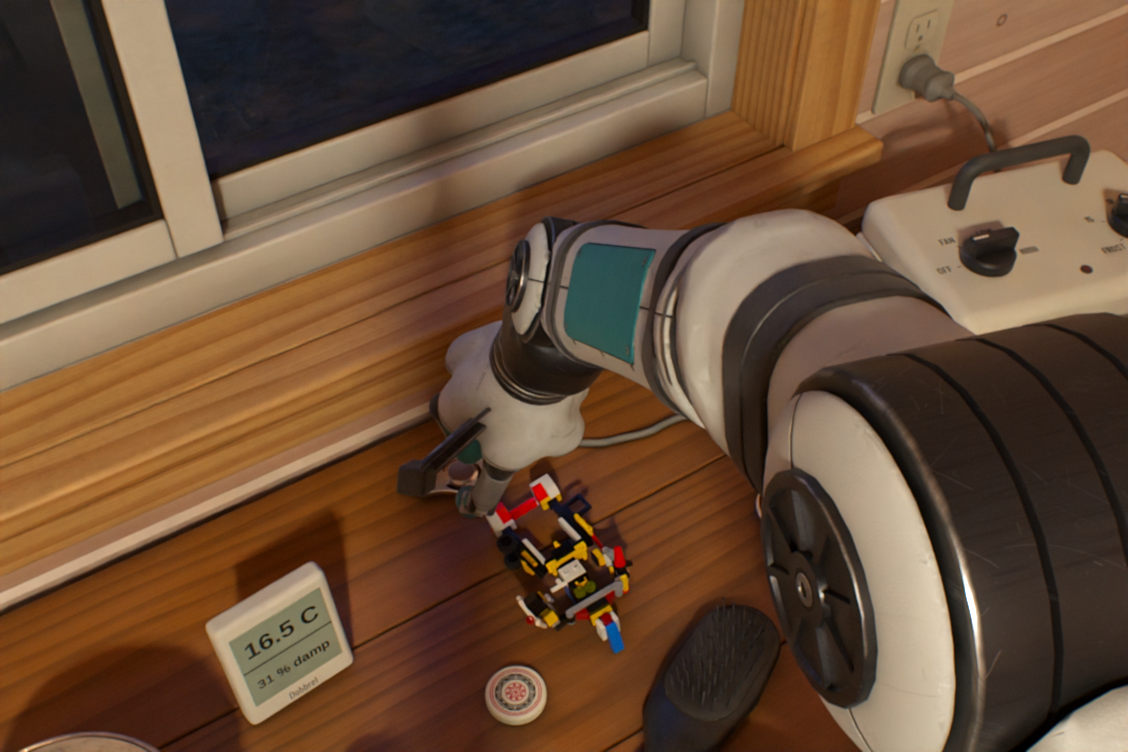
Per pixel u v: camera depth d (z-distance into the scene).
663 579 0.907
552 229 0.659
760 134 1.081
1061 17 1.188
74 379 0.875
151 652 0.861
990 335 0.302
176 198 0.854
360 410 0.965
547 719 0.830
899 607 0.261
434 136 0.989
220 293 0.917
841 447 0.276
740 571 0.912
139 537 0.942
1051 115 1.295
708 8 1.026
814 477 0.287
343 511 0.946
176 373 0.880
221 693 0.840
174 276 0.887
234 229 0.913
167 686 0.844
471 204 1.002
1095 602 0.256
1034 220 0.821
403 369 0.963
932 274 0.786
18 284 0.828
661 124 1.068
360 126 0.947
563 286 0.611
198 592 0.895
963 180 0.809
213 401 0.862
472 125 1.003
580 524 0.901
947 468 0.258
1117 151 1.431
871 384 0.278
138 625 0.876
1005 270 0.778
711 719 0.809
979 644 0.252
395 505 0.950
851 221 1.211
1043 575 0.253
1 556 0.855
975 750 0.264
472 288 0.943
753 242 0.394
